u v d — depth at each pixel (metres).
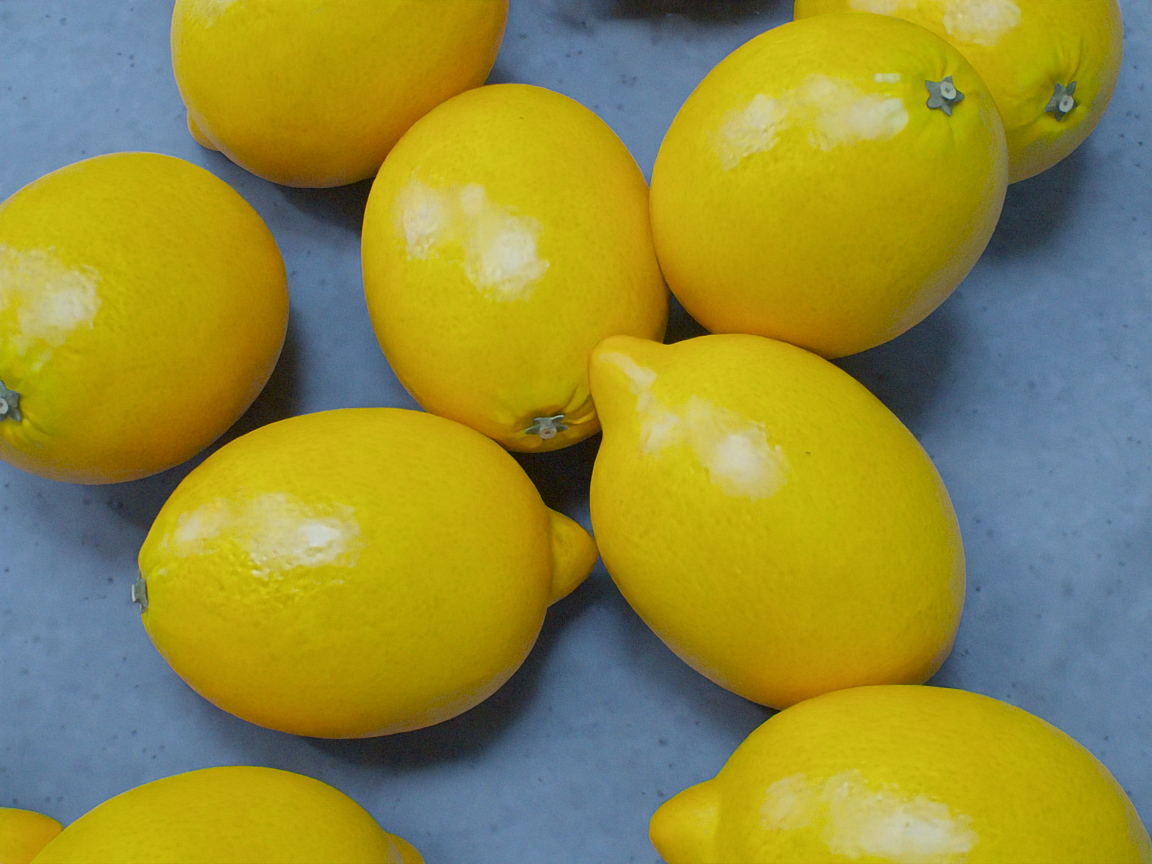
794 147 0.346
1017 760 0.336
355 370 0.424
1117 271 0.429
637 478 0.356
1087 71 0.384
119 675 0.401
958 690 0.354
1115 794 0.343
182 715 0.397
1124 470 0.412
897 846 0.328
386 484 0.353
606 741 0.394
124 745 0.395
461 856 0.386
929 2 0.385
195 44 0.400
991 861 0.326
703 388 0.355
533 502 0.372
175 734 0.396
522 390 0.370
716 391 0.354
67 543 0.411
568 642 0.401
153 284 0.362
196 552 0.351
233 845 0.331
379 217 0.387
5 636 0.404
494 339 0.367
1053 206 0.435
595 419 0.381
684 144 0.366
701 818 0.353
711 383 0.355
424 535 0.351
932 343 0.424
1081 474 0.412
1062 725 0.393
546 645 0.401
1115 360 0.422
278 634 0.346
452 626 0.354
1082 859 0.330
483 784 0.391
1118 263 0.430
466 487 0.359
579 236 0.371
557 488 0.413
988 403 0.419
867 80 0.344
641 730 0.394
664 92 0.448
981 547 0.407
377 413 0.370
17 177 0.443
